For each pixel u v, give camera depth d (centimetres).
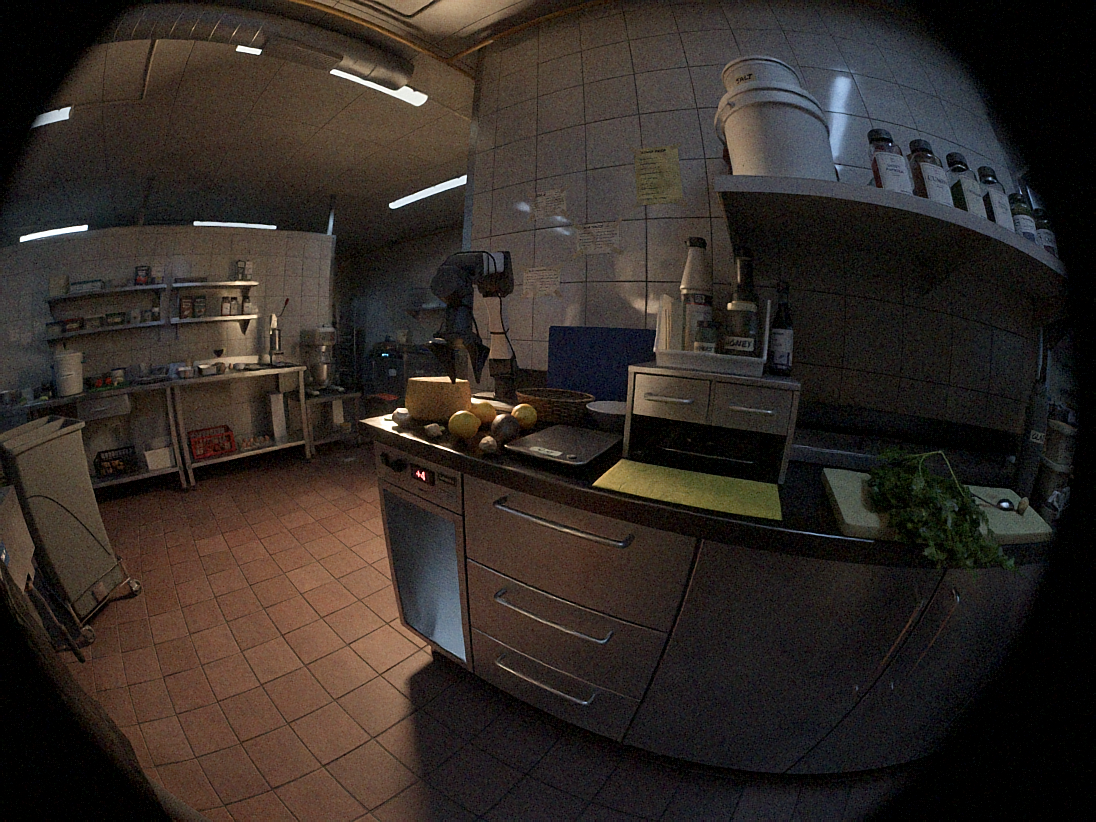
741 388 56.6
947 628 19.3
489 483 73.6
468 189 140.0
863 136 54.4
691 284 71.0
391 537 100.9
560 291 123.0
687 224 95.5
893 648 25.1
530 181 123.4
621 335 99.2
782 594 42.3
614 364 101.4
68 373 105.6
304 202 340.4
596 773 60.7
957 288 45.8
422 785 54.2
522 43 113.5
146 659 54.8
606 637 59.5
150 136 109.3
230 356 271.7
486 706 88.7
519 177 125.7
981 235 21.3
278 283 302.3
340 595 136.9
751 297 61.1
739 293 62.4
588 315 118.4
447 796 51.6
